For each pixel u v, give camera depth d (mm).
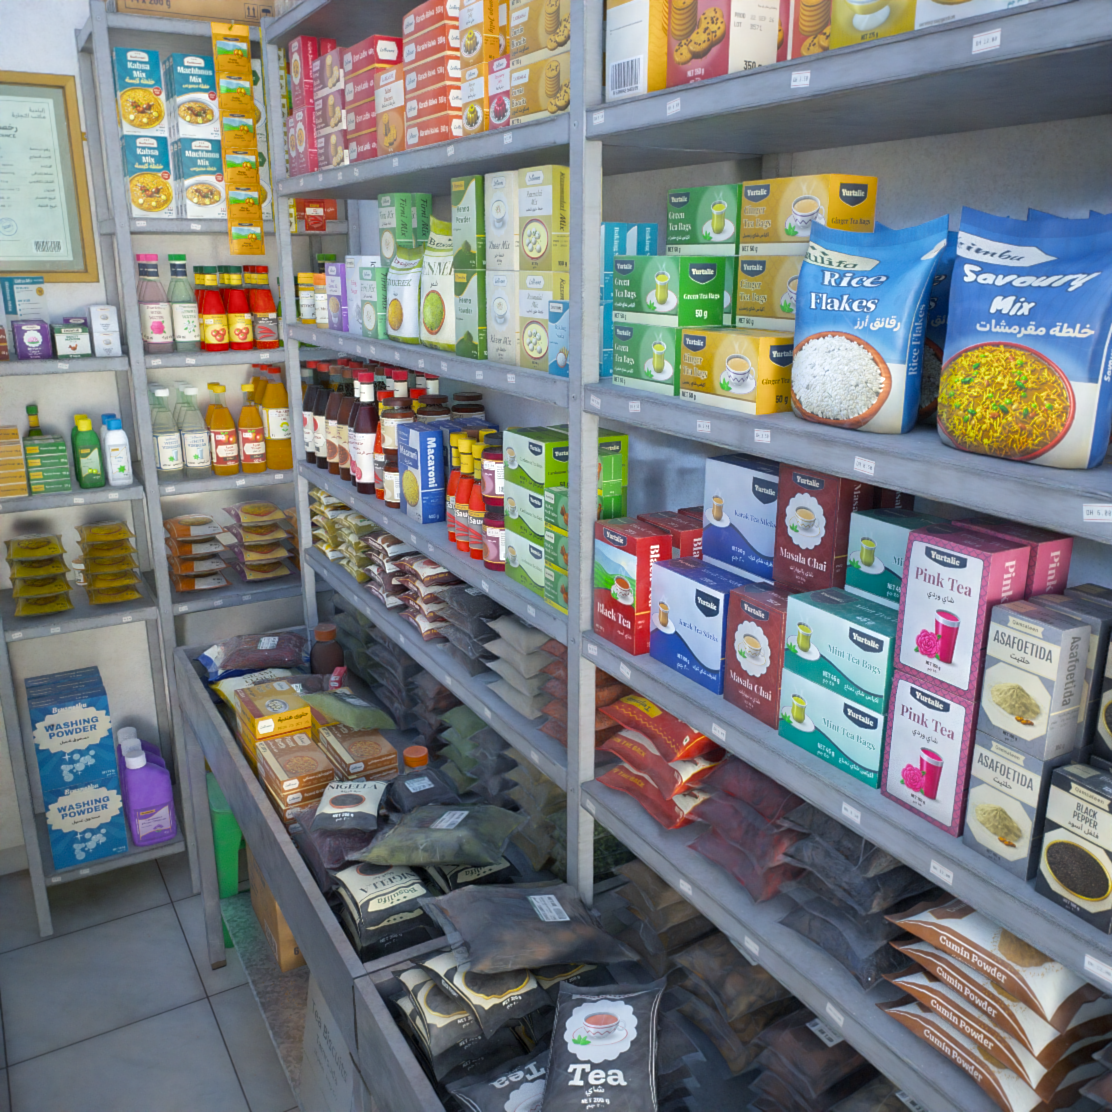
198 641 3158
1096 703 773
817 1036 1155
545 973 1260
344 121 1895
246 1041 2393
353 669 2459
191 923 2817
